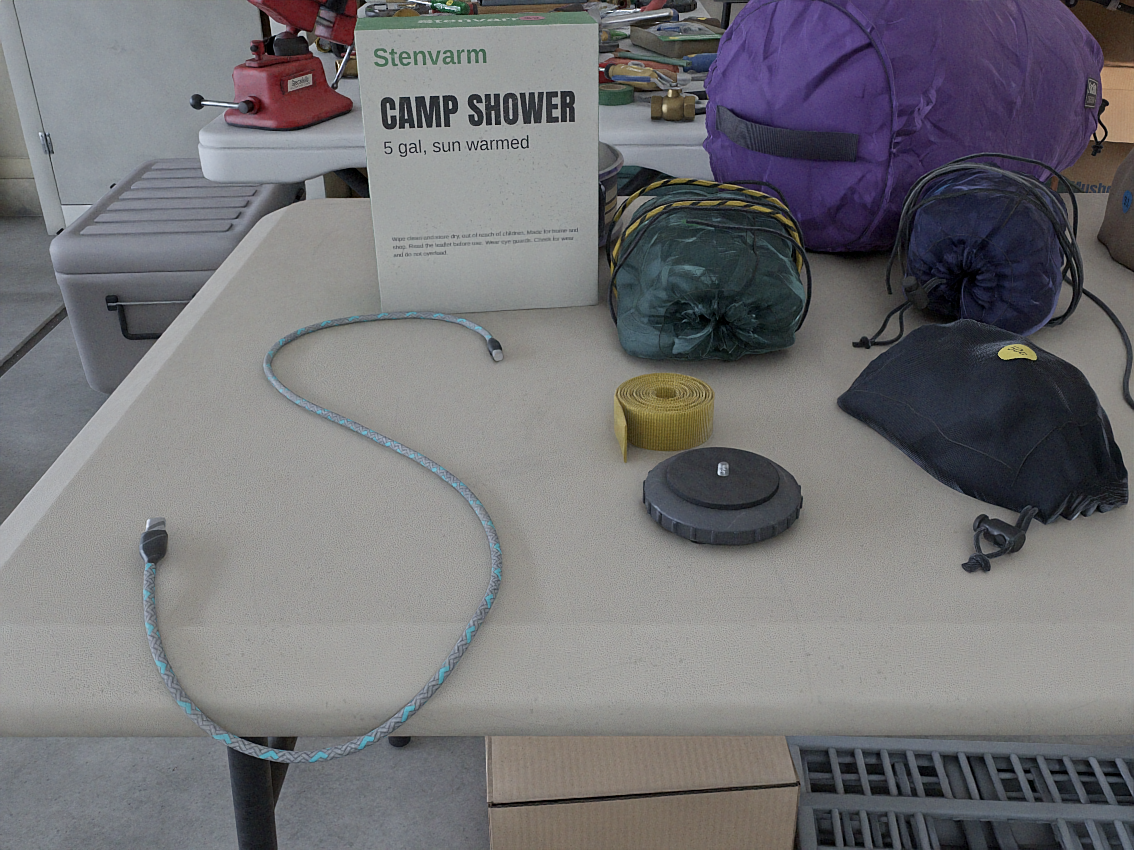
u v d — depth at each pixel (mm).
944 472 615
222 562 557
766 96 913
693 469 591
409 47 752
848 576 542
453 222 812
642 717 491
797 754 1368
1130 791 1318
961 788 1341
